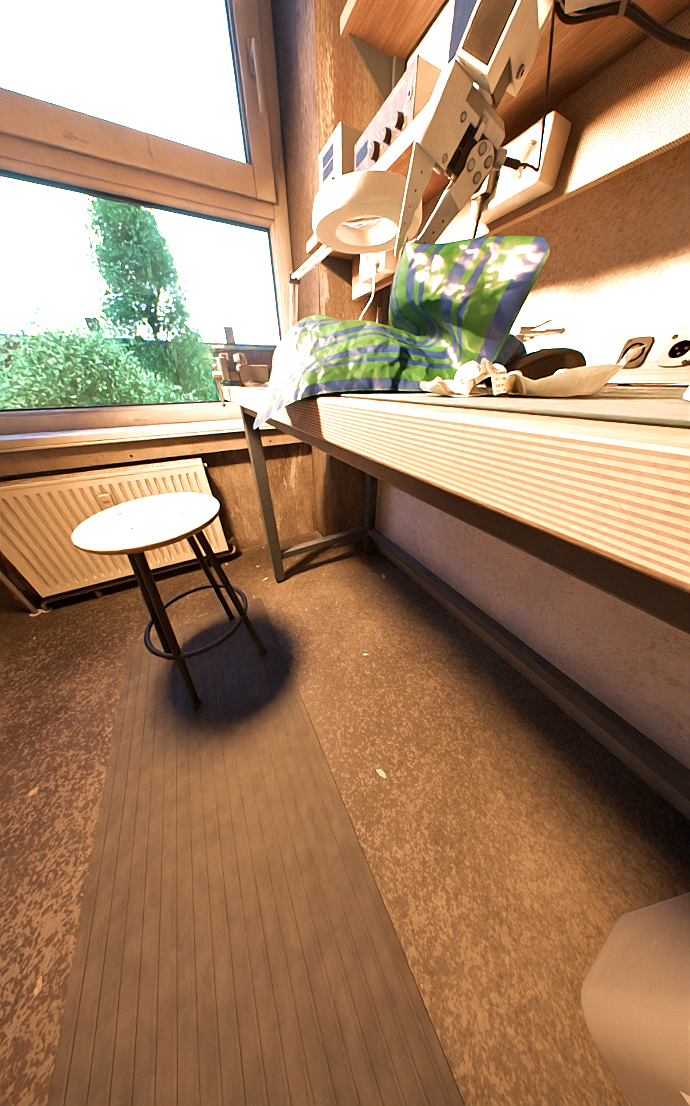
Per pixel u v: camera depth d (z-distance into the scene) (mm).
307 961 472
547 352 275
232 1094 385
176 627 1126
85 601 1268
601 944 485
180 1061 404
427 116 206
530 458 99
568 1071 396
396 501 1327
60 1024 430
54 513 1033
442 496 207
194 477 1205
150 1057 407
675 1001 303
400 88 479
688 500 68
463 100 198
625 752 699
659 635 585
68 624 1148
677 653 567
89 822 628
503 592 912
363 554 1580
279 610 1202
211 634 1088
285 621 1147
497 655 993
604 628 674
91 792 674
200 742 762
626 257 491
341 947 483
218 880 550
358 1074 395
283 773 699
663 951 365
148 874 558
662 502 72
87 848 593
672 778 561
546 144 388
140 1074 397
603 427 82
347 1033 420
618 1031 364
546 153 393
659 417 82
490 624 898
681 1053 288
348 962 471
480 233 532
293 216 1041
